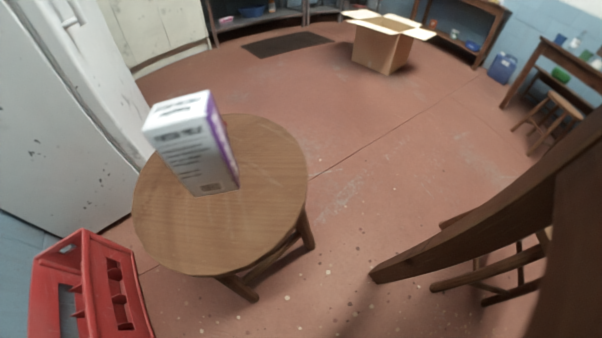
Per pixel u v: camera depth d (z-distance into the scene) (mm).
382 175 845
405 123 1061
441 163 886
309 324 514
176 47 1551
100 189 526
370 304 543
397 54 1304
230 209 270
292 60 1529
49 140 316
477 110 1215
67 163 390
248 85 1288
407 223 708
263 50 1667
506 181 811
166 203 273
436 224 697
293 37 1900
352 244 669
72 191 445
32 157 294
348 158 901
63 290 397
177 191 286
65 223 477
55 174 373
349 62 1527
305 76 1354
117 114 462
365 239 679
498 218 168
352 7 2530
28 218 349
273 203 277
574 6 657
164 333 460
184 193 284
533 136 1083
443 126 1063
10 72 170
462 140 995
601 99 764
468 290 525
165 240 238
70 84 297
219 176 250
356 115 1088
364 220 723
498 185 797
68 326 334
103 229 661
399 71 1482
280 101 1163
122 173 557
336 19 2551
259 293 571
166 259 222
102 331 279
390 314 517
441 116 1125
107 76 447
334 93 1220
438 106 1194
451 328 455
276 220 262
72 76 284
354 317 521
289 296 568
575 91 981
